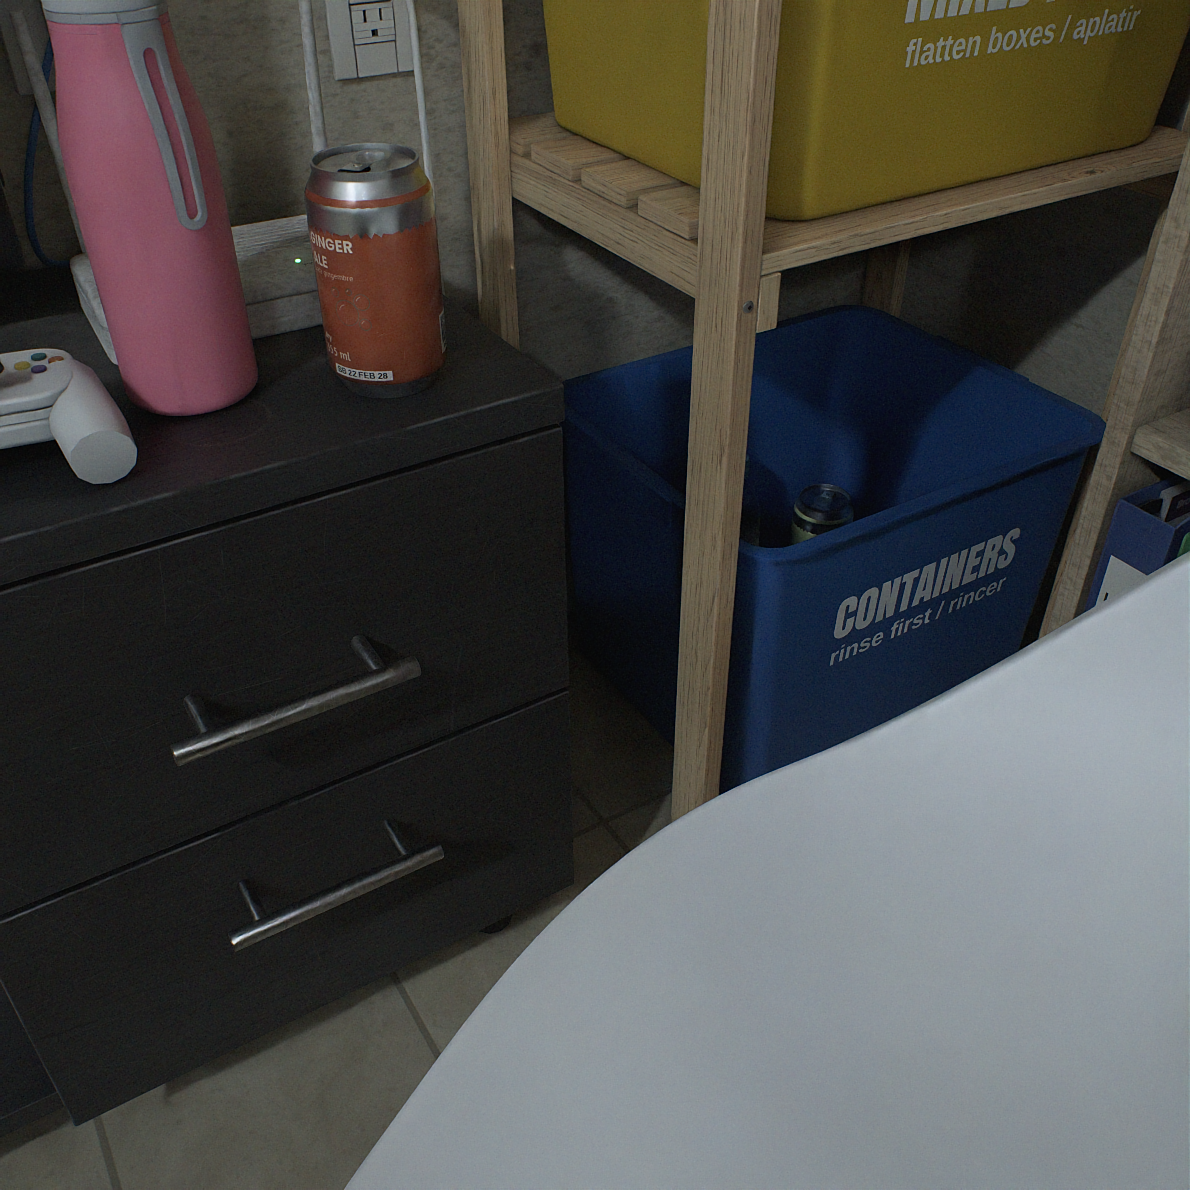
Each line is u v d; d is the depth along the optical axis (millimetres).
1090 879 429
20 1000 671
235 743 603
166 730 629
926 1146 362
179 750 589
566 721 802
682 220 761
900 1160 357
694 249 759
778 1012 391
